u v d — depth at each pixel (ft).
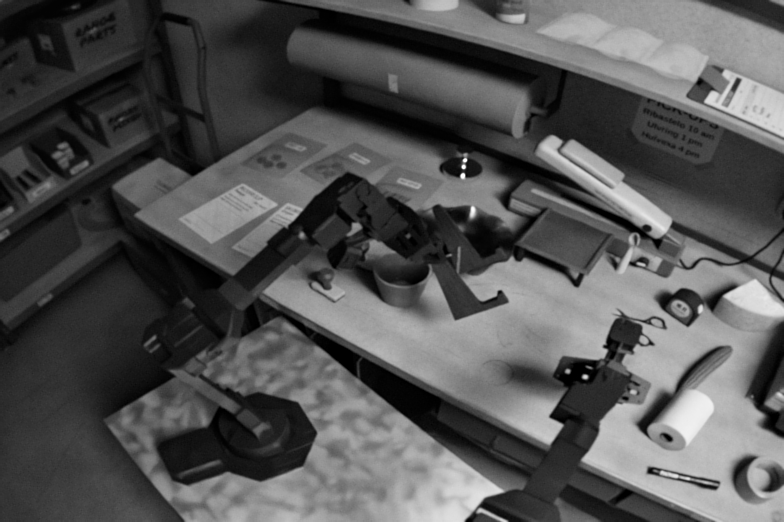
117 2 5.835
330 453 3.429
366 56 4.145
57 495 5.278
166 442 3.240
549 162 4.030
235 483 3.238
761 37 2.986
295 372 3.866
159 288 7.310
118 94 6.983
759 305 3.570
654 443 3.105
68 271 7.316
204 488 3.195
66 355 6.728
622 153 4.347
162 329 2.371
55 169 6.606
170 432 3.471
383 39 4.153
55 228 7.015
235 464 3.308
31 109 5.490
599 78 3.030
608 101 4.092
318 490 3.237
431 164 5.023
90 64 6.038
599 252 3.925
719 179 3.949
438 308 3.866
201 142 8.032
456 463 3.393
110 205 8.345
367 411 3.661
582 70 3.058
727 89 2.964
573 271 4.129
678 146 3.983
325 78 5.443
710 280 4.079
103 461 5.686
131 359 6.758
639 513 3.285
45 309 7.267
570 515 4.815
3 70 5.774
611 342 2.729
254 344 4.025
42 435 5.832
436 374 3.489
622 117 4.118
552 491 1.942
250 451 3.184
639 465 3.002
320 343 5.505
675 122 3.860
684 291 3.718
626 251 3.957
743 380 3.407
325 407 3.674
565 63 3.089
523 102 3.754
